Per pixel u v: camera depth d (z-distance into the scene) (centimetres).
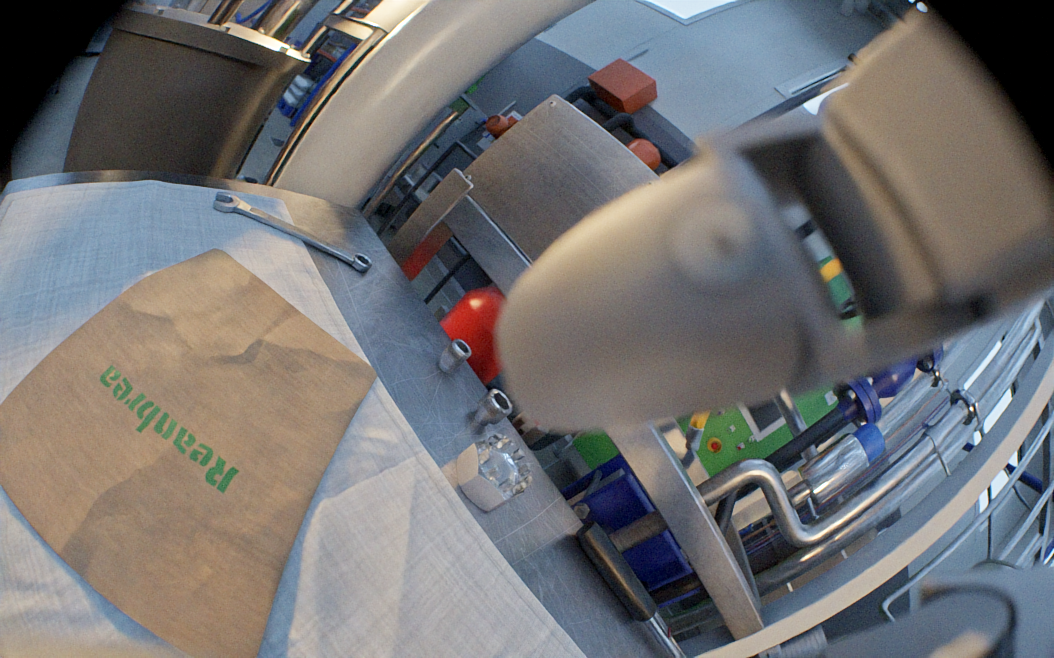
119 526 5.7
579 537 30.5
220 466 10.5
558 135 30.2
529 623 20.5
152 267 9.5
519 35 23.6
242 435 12.2
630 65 141.4
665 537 52.6
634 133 170.5
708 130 159.1
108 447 6.2
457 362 29.2
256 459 12.4
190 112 11.3
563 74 177.5
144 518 6.8
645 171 28.5
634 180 29.3
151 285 9.2
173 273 10.8
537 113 29.9
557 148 30.8
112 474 6.1
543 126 30.3
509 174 33.8
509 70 188.9
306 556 12.4
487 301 58.8
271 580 10.1
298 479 13.8
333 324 21.3
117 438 6.7
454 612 16.9
